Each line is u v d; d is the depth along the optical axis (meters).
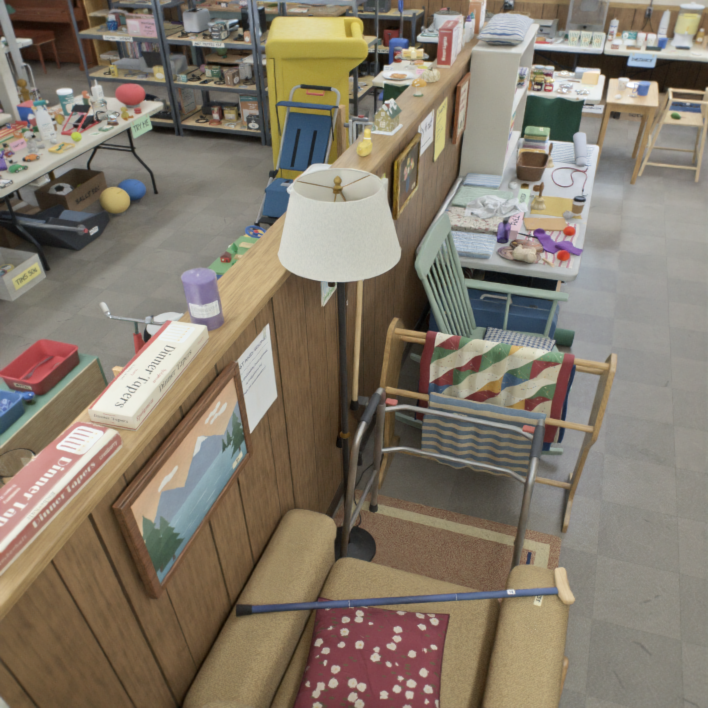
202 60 6.749
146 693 1.542
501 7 7.358
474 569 2.671
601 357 3.783
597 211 5.292
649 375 3.653
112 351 3.845
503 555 2.723
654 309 4.172
